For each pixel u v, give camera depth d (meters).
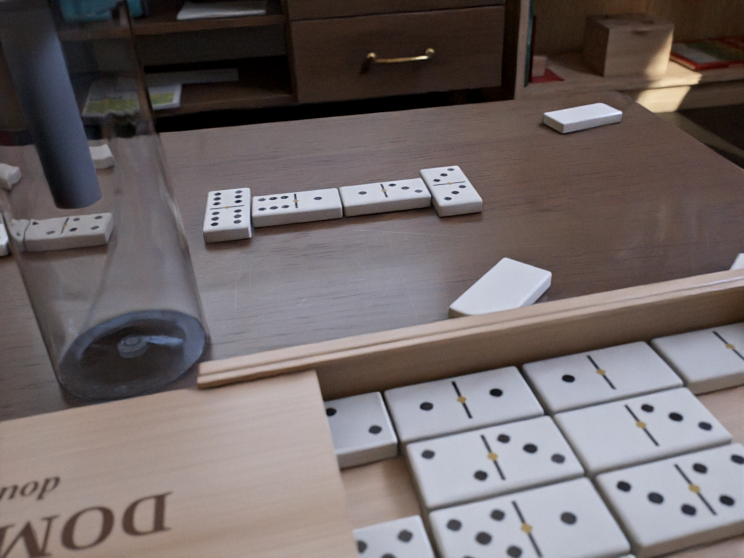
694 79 1.667
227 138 0.471
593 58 1.729
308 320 0.283
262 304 0.295
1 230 0.349
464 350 0.229
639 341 0.246
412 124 0.480
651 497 0.185
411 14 1.410
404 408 0.218
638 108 0.488
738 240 0.324
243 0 1.552
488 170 0.406
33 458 0.187
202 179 0.413
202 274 0.318
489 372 0.231
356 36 1.416
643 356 0.235
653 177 0.388
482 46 1.469
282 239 0.344
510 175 0.399
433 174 0.386
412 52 1.452
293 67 1.448
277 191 0.394
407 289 0.300
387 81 1.476
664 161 0.407
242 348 0.269
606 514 0.181
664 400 0.216
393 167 0.416
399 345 0.217
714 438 0.202
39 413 0.242
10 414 0.242
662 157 0.412
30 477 0.181
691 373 0.227
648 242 0.326
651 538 0.174
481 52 1.476
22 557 0.160
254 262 0.326
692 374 0.226
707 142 1.530
